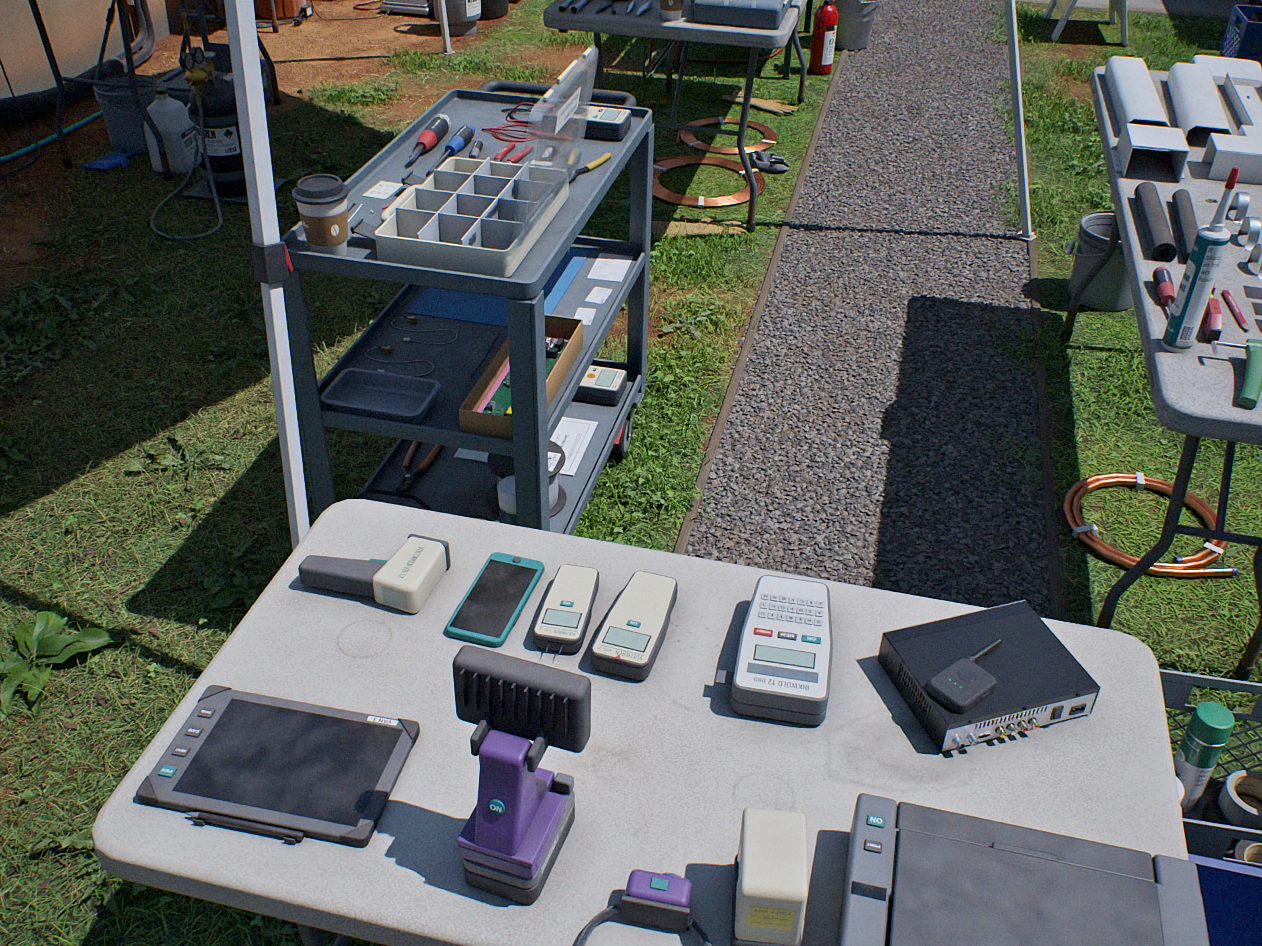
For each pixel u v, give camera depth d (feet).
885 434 10.302
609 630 4.621
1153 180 8.668
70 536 8.981
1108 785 4.184
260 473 9.673
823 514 9.339
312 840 3.942
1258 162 8.555
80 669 7.863
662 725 4.372
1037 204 14.346
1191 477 9.835
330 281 12.397
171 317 11.687
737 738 4.328
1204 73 10.189
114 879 6.541
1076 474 9.855
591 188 7.467
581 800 4.092
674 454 9.989
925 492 9.608
